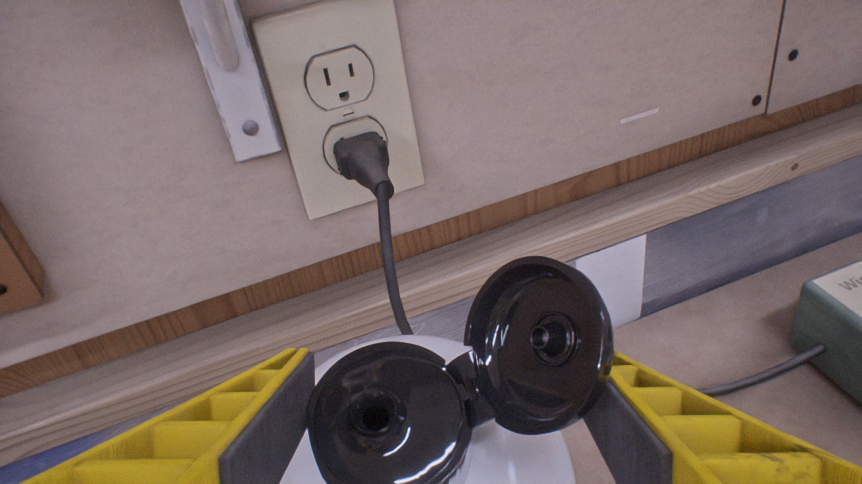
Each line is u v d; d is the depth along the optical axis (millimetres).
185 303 398
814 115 522
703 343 472
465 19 367
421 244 453
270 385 106
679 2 409
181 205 365
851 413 414
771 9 437
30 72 307
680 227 470
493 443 130
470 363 120
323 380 120
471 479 126
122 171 345
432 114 390
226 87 329
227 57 309
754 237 505
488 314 122
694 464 73
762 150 479
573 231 436
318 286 442
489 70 388
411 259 436
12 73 304
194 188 363
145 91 328
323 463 112
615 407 100
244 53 324
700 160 479
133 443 85
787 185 487
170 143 346
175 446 89
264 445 95
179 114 340
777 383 438
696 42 429
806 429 410
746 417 87
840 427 408
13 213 337
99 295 376
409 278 421
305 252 409
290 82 346
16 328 369
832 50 474
